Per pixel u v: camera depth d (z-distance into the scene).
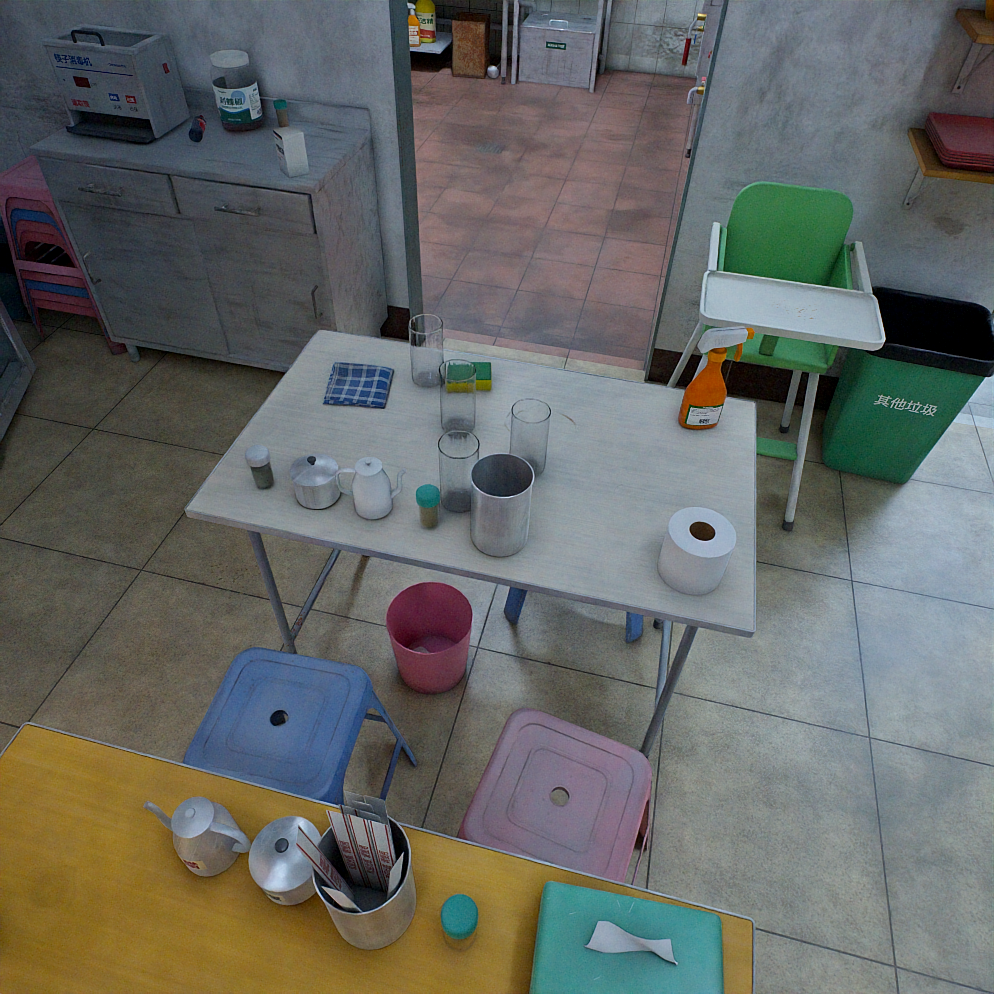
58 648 1.938
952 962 1.489
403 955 0.851
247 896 0.889
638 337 3.011
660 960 0.789
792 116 2.076
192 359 2.830
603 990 0.769
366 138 2.369
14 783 0.976
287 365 2.612
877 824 1.675
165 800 0.966
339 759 1.290
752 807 1.695
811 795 1.718
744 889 1.573
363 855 0.797
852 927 1.528
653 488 1.391
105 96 2.215
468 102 4.866
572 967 0.782
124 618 2.007
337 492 1.337
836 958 1.488
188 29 2.314
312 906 0.884
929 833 1.664
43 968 0.833
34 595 2.052
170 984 0.826
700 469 1.430
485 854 0.930
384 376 1.582
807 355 1.995
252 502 1.339
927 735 1.829
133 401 2.647
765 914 1.541
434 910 0.884
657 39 5.225
